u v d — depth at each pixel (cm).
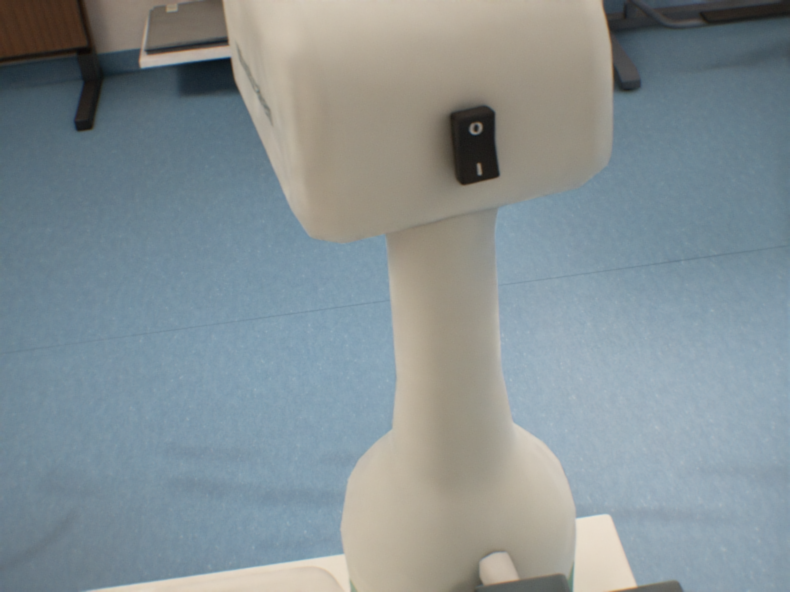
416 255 35.6
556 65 31.3
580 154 32.9
